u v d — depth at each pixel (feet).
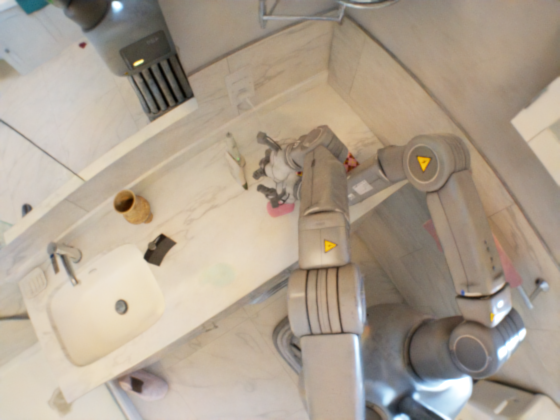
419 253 4.200
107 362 2.818
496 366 1.319
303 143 1.971
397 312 2.176
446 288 3.982
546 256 2.035
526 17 1.313
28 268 2.967
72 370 2.771
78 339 3.212
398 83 2.655
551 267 2.027
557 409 2.732
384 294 5.750
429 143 1.531
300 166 2.145
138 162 2.979
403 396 1.900
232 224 3.242
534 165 1.806
